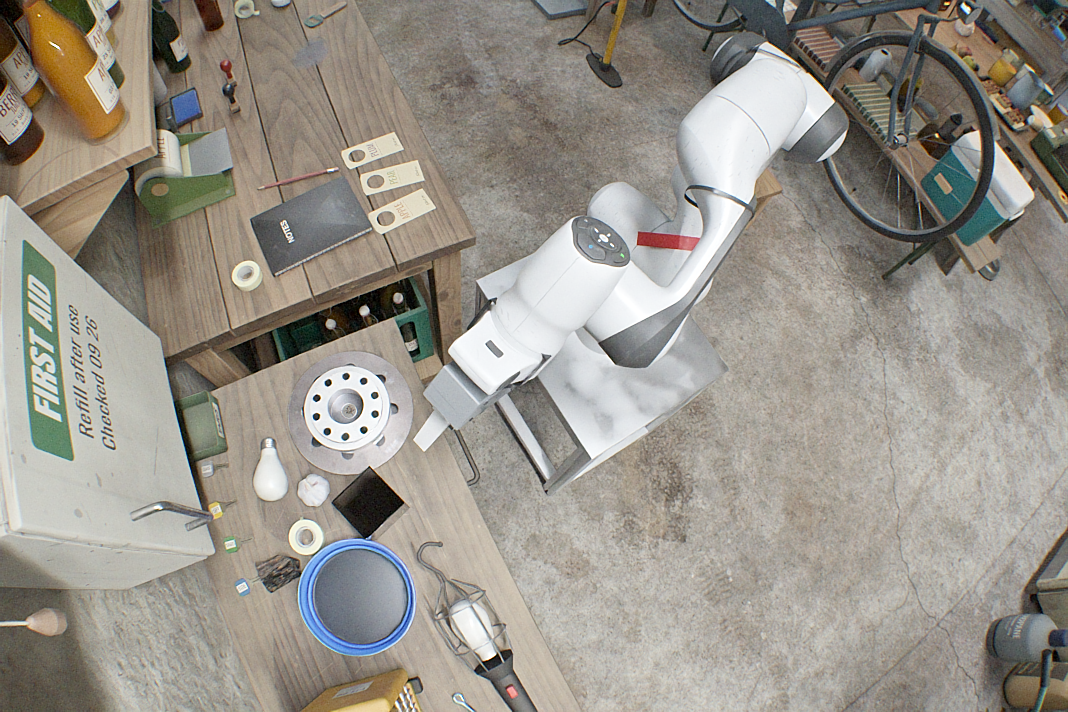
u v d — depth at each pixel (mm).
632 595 1616
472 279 1964
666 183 2253
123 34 587
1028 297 2378
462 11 2567
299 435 837
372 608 767
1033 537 1839
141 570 467
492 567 820
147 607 540
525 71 2423
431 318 1757
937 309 2221
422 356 1671
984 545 1802
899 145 1473
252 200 1016
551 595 1590
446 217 1050
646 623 1586
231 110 1086
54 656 339
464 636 718
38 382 326
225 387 869
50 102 529
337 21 1254
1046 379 2183
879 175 2506
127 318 544
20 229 349
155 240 956
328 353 918
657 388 1180
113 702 385
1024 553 1806
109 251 815
